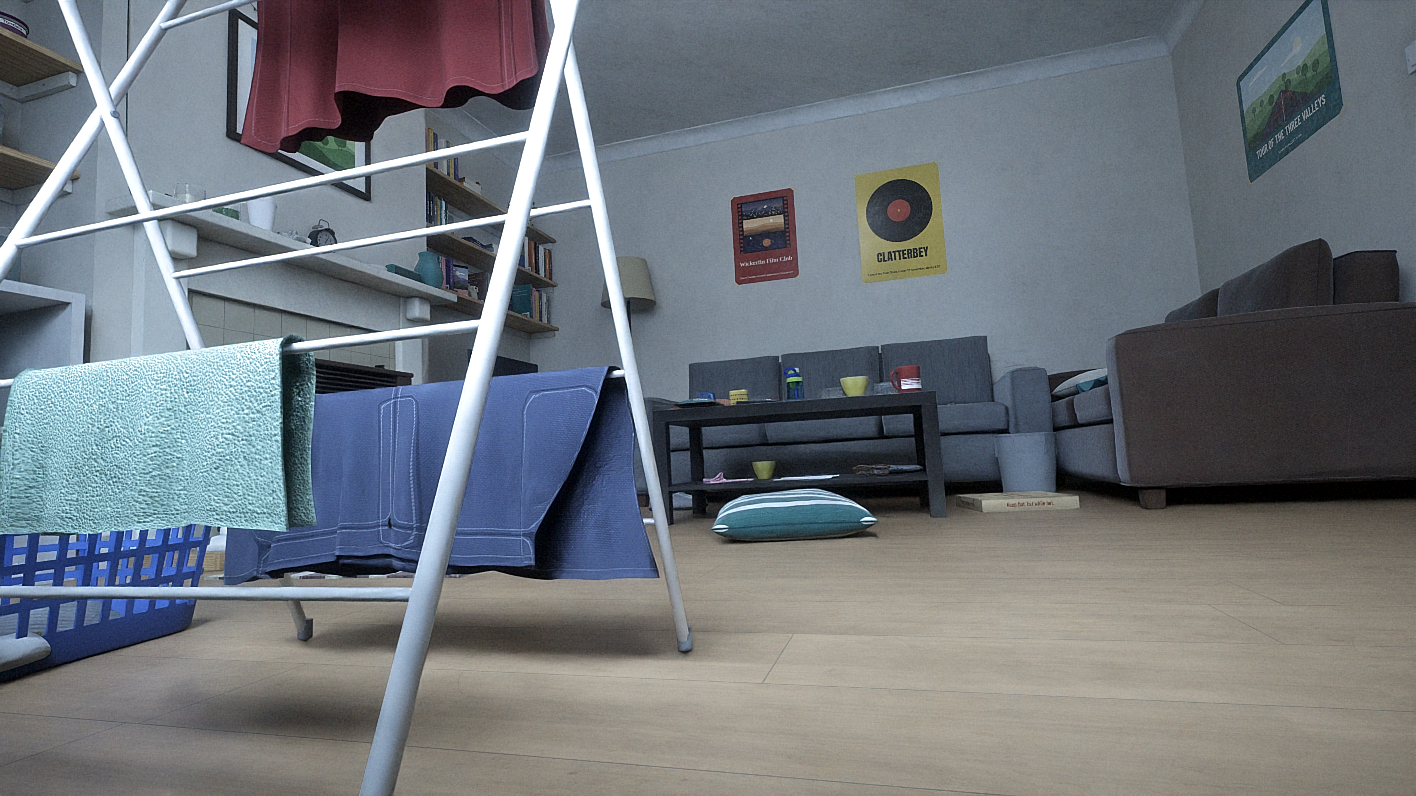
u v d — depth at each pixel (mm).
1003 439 2801
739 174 4469
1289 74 2702
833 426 3265
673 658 774
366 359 2872
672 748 530
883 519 2247
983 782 451
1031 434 2728
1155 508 2111
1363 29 2273
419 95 787
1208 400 2055
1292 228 2768
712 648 807
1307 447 1977
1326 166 2522
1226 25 3161
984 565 1275
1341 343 1972
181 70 2222
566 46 560
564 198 4838
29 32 2103
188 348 2160
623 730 571
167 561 1137
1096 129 3866
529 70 745
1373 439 1934
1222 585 1001
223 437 475
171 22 834
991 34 3658
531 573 740
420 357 3142
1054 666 677
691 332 4480
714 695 645
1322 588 949
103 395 520
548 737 565
